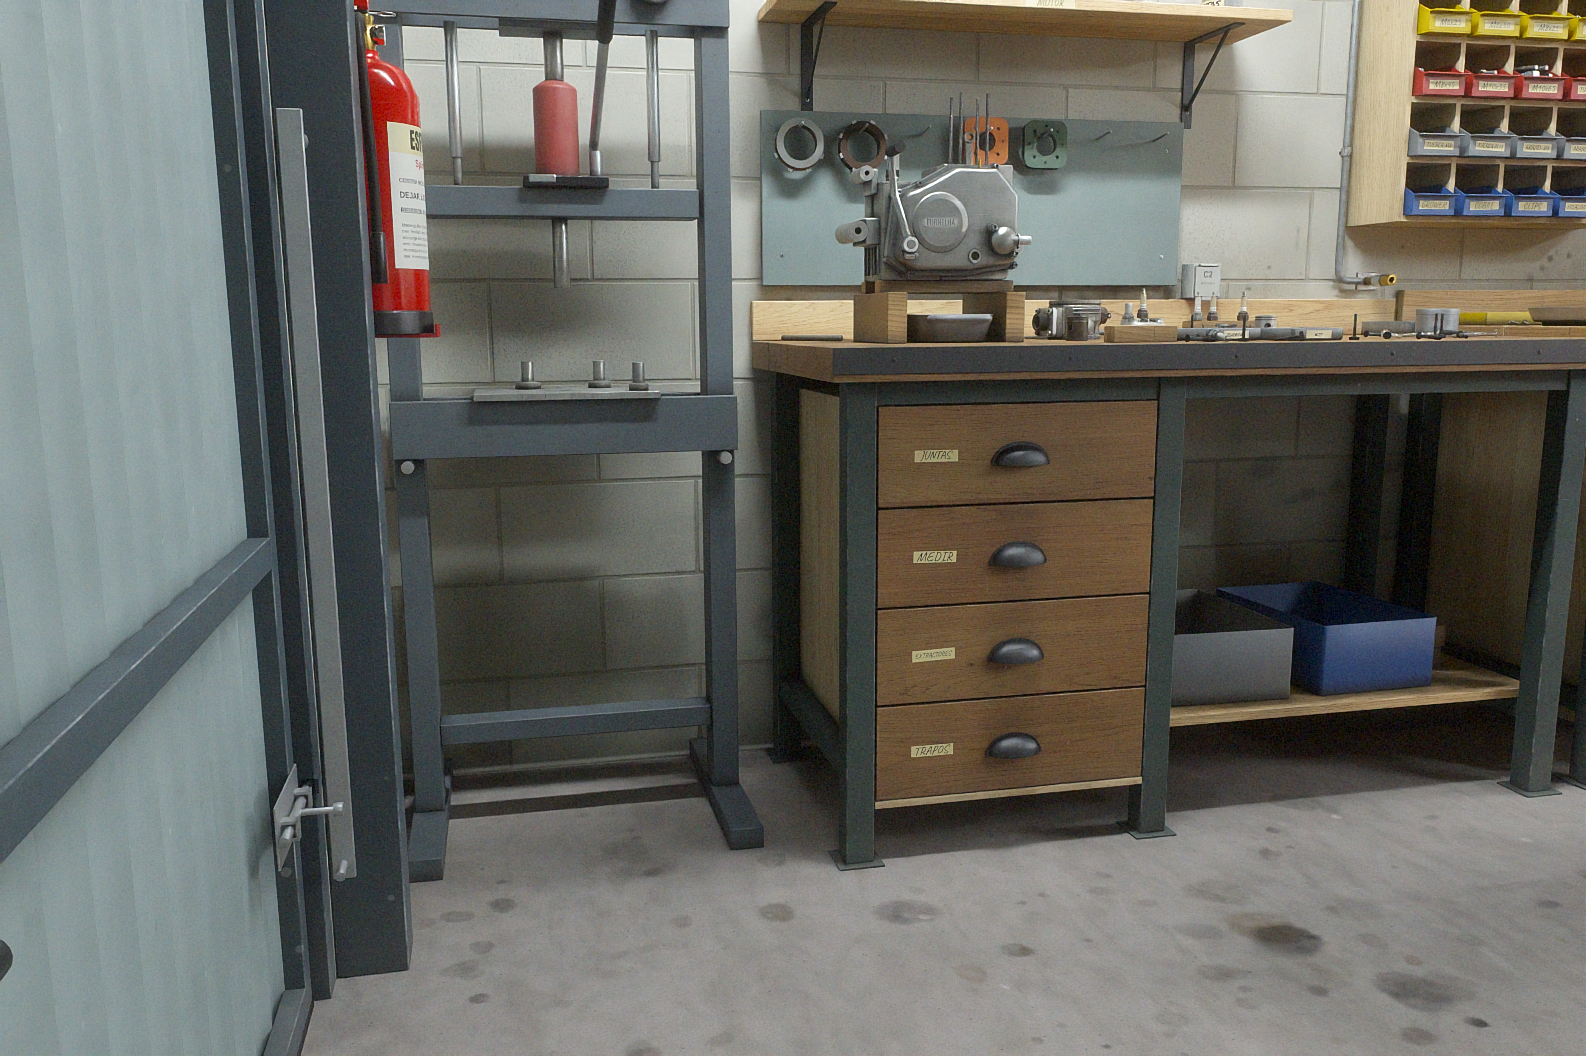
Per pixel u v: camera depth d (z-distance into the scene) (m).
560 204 2.158
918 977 1.776
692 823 2.324
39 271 0.909
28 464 0.868
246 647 1.553
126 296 1.119
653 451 2.227
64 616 0.927
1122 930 1.908
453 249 2.402
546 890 2.054
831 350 1.943
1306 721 2.885
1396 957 1.823
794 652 2.621
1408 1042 1.610
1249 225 2.765
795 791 2.478
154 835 1.117
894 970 1.795
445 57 2.109
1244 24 2.483
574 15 2.099
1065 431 2.090
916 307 2.606
